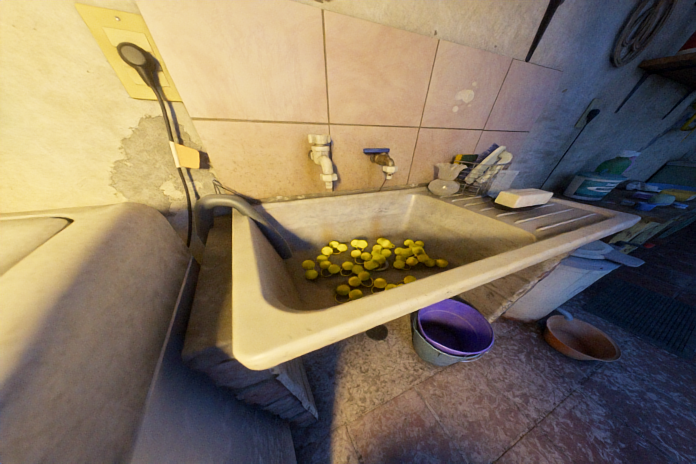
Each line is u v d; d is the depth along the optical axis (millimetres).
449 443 662
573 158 1038
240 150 424
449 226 582
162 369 194
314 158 449
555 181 1125
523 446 659
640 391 811
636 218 474
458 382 825
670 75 863
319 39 362
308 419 633
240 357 166
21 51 264
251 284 242
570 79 679
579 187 994
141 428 153
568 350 897
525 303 955
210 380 271
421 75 471
